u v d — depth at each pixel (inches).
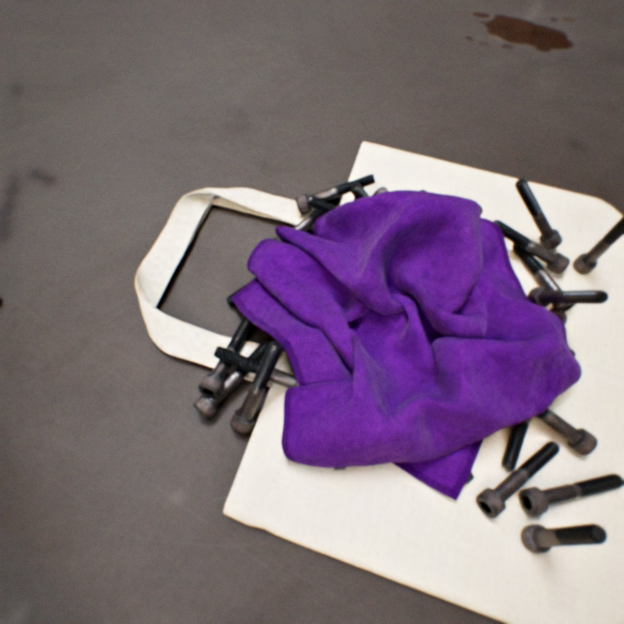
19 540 11.01
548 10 23.34
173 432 12.39
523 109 19.48
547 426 12.45
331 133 18.33
